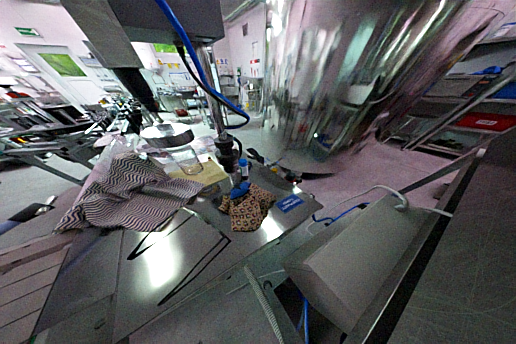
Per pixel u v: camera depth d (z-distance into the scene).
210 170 0.455
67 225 0.274
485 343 0.080
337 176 1.513
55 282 0.210
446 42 0.534
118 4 0.157
